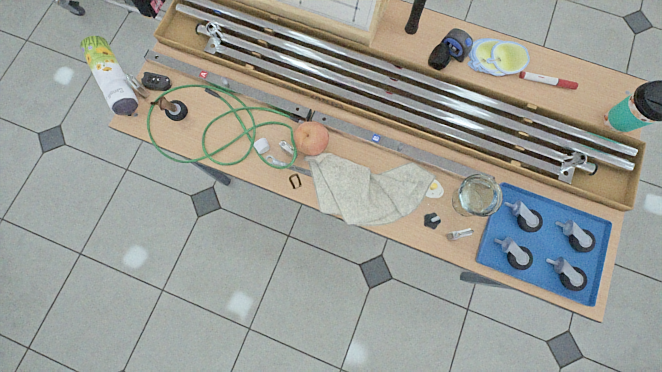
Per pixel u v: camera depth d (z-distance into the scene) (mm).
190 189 1664
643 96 763
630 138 843
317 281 1556
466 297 1531
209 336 1510
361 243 1592
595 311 784
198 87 930
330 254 1583
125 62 1829
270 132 897
